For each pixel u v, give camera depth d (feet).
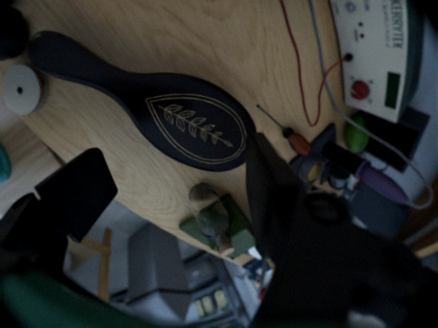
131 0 0.299
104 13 0.291
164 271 3.212
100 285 2.437
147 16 0.342
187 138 0.465
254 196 0.173
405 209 1.137
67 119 0.396
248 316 3.926
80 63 0.262
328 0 0.449
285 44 0.524
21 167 0.646
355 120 0.861
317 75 0.652
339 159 0.793
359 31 0.431
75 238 0.168
